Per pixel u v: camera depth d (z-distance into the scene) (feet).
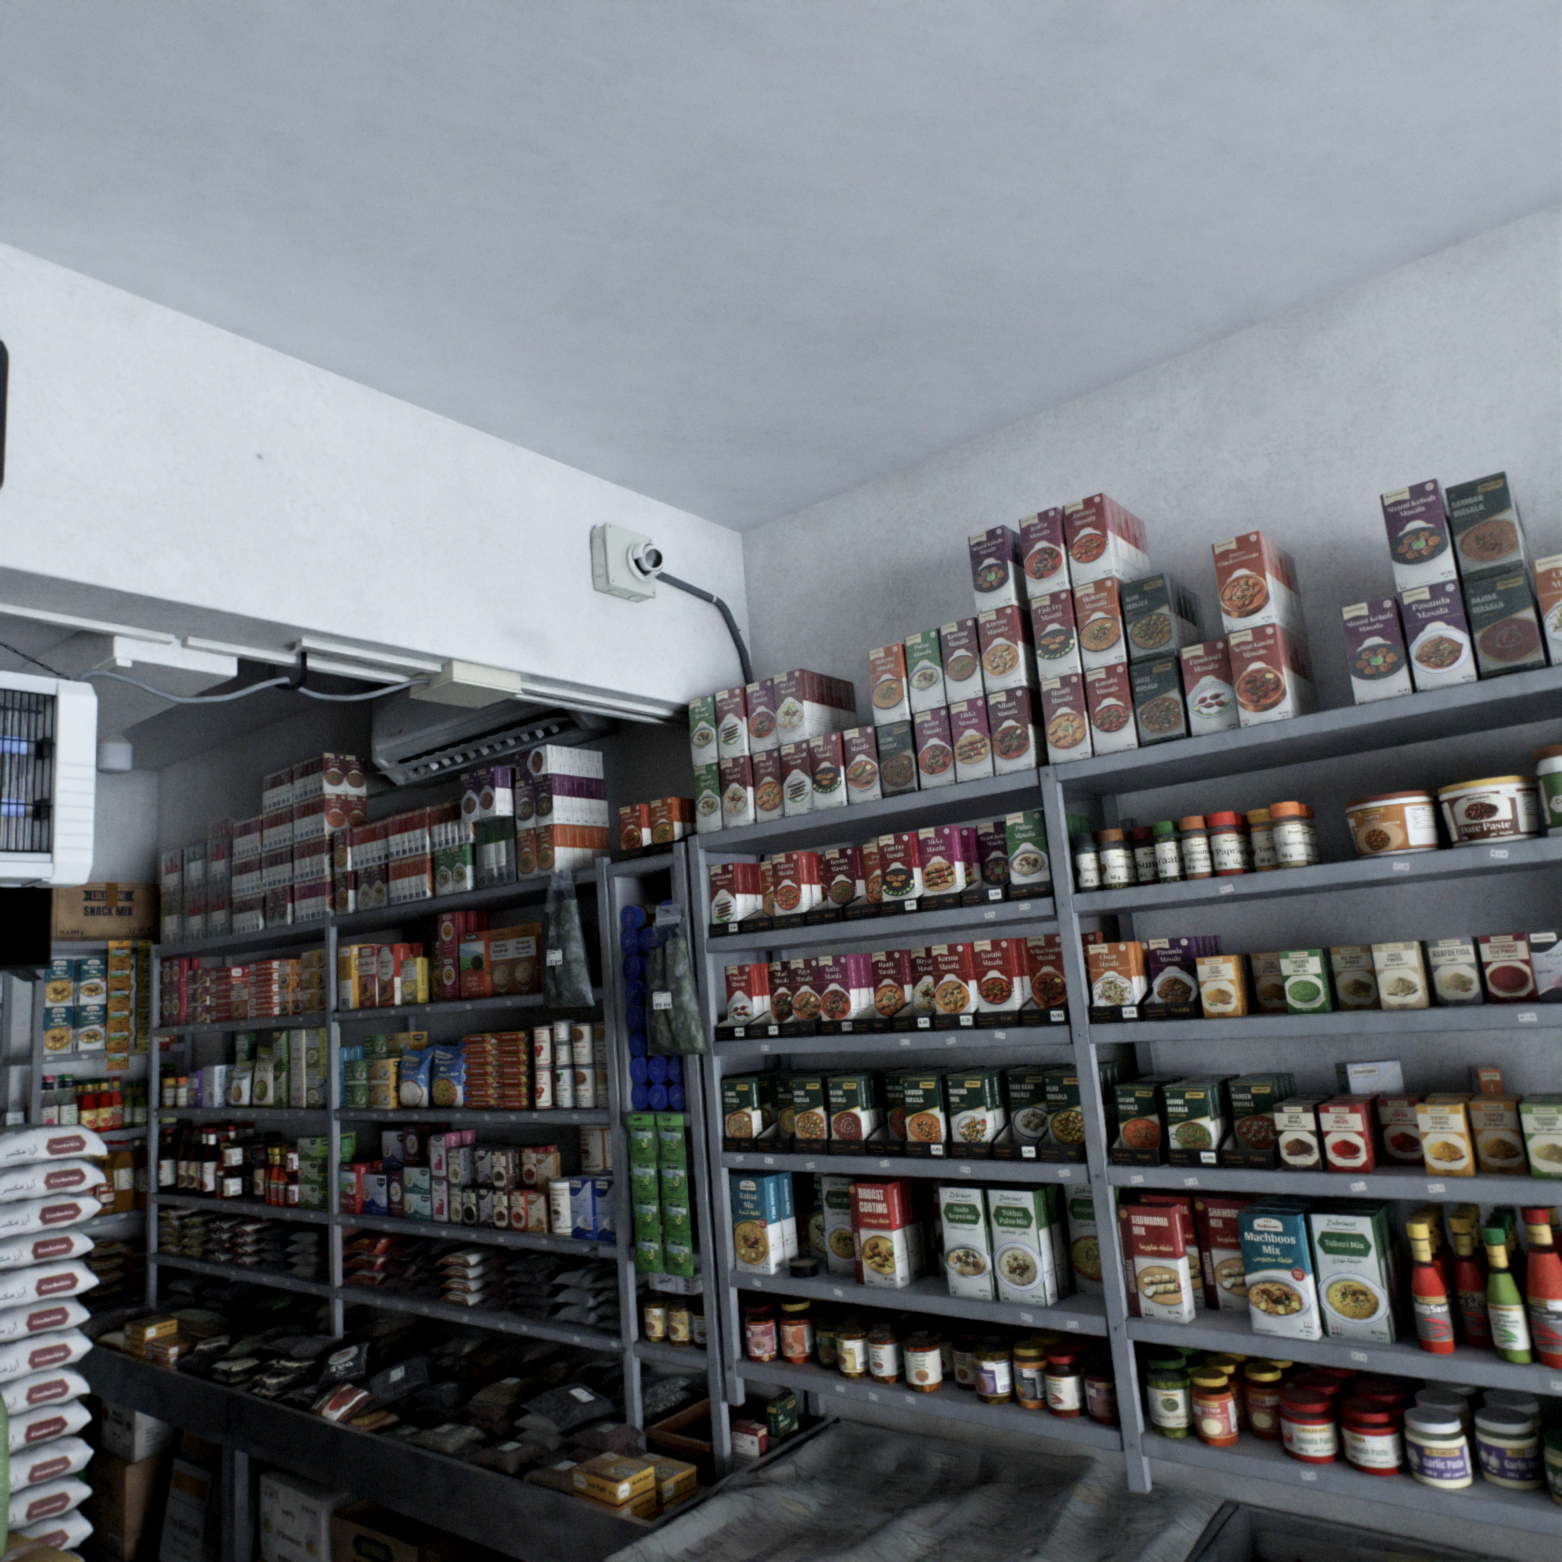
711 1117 8.645
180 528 6.302
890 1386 7.536
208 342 6.623
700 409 8.084
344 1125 13.650
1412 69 5.449
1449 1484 5.534
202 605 6.330
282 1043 12.803
